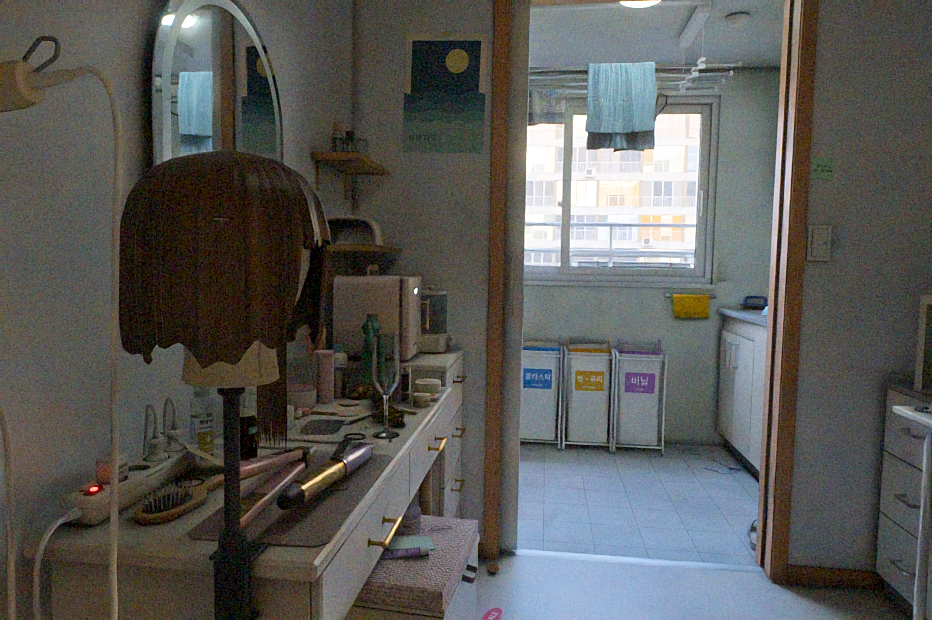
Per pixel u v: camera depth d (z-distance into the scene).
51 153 0.900
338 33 2.093
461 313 2.271
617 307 3.866
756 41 3.245
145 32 1.100
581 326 3.902
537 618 1.937
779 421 2.152
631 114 2.839
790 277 2.110
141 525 0.856
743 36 3.177
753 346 3.199
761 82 3.674
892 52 2.034
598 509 2.807
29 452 0.875
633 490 3.052
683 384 3.847
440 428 1.689
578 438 3.682
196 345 0.647
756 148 3.702
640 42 3.287
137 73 1.082
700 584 2.163
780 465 2.155
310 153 1.874
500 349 2.250
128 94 1.060
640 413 3.630
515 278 2.294
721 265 3.772
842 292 2.102
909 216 2.061
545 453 3.621
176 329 0.640
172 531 0.839
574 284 3.878
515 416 2.329
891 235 2.071
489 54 2.196
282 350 0.853
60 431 0.930
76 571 0.836
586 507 2.828
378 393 1.552
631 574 2.223
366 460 1.110
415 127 2.245
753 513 2.796
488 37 2.192
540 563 2.292
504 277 2.269
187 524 0.862
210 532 0.831
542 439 3.908
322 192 1.982
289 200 0.674
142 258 0.650
